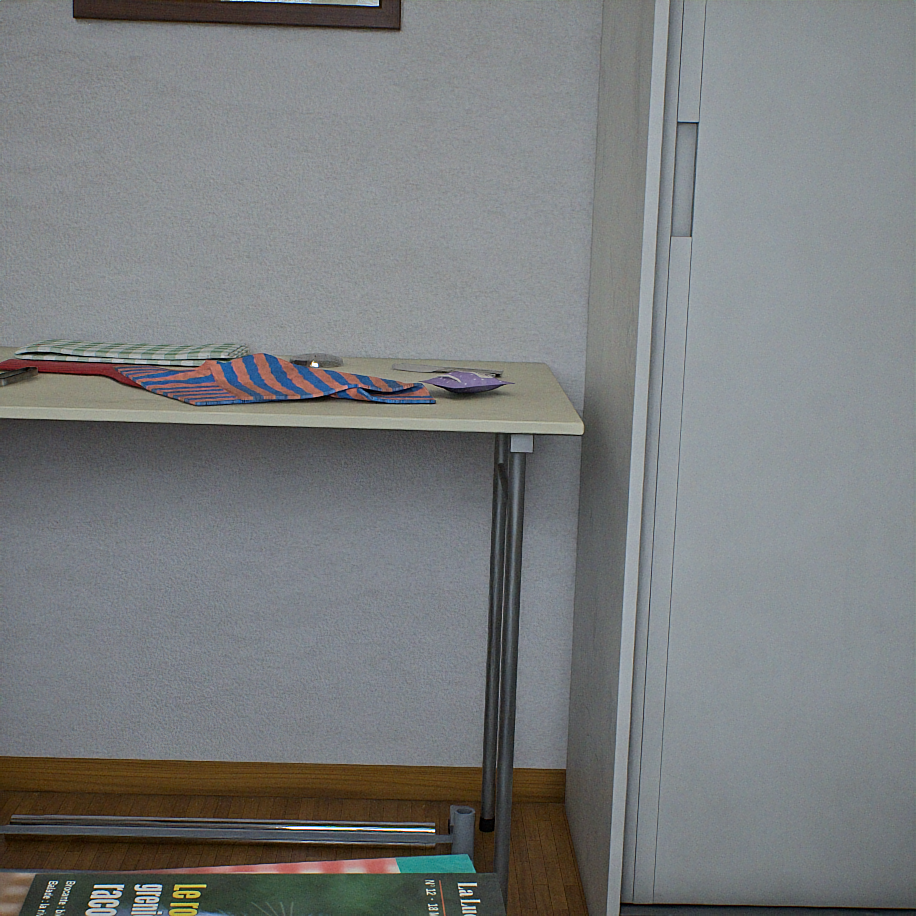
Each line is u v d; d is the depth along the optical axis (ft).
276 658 8.826
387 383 7.096
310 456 8.627
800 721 6.979
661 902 7.118
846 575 6.865
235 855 8.189
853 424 6.747
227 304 8.469
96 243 8.396
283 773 8.920
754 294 6.638
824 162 6.547
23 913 3.099
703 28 6.440
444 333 8.523
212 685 8.846
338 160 8.347
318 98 8.288
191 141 8.313
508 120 8.330
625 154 7.106
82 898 3.169
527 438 6.729
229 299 8.465
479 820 8.605
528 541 8.739
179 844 8.297
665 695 6.945
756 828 7.064
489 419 6.596
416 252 8.442
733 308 6.647
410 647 8.832
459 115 8.320
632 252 6.785
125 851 8.193
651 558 6.832
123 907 3.137
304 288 8.463
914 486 6.801
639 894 7.108
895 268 6.632
